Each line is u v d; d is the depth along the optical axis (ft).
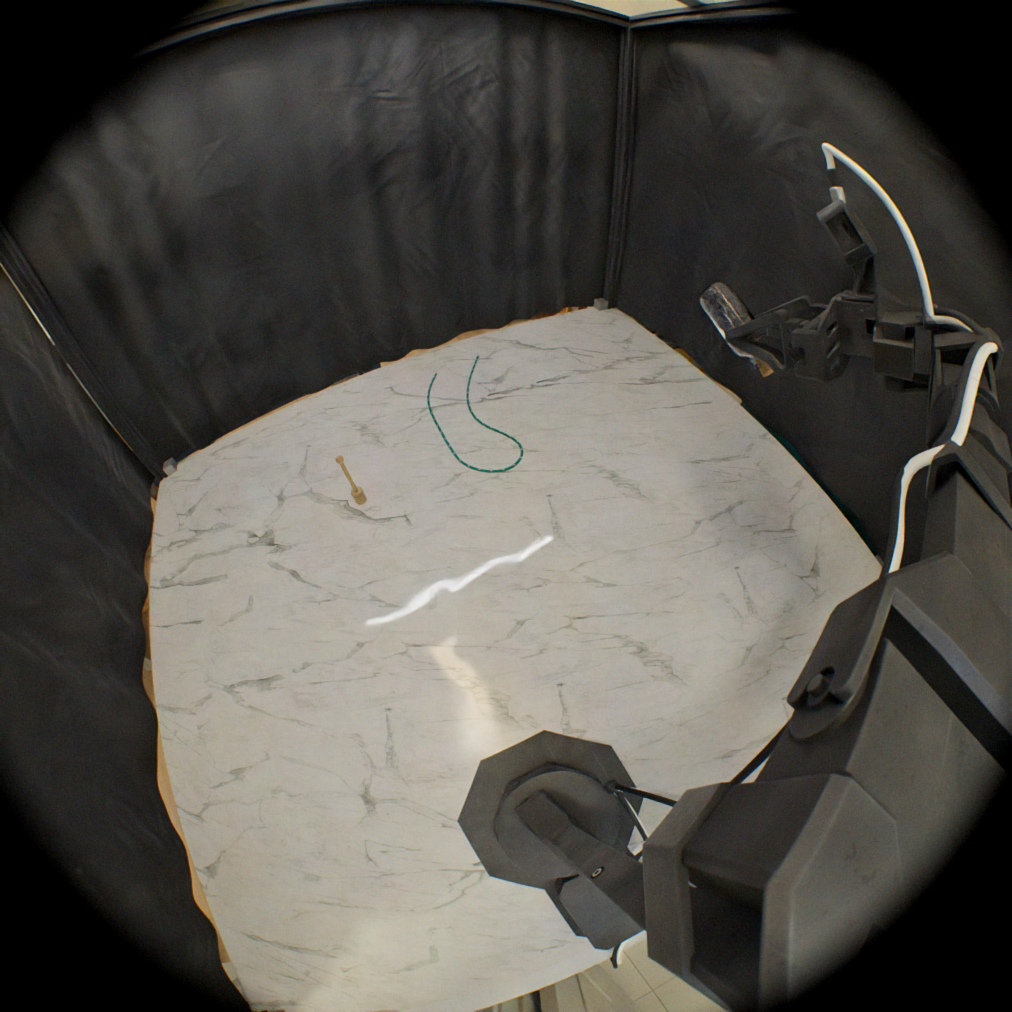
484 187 2.029
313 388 2.628
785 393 2.015
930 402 0.456
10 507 0.781
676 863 0.183
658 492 2.006
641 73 1.400
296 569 1.831
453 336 2.930
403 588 1.761
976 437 0.260
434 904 0.933
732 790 0.211
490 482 2.091
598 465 2.128
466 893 0.969
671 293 2.587
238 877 0.892
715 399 2.446
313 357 2.440
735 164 1.427
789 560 1.710
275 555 1.881
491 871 1.011
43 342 1.058
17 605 0.713
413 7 0.836
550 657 1.552
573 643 1.581
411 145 1.605
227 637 1.607
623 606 1.661
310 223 1.773
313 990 0.593
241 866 0.931
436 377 2.650
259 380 2.393
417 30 0.967
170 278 1.501
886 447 1.440
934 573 0.186
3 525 0.725
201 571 1.827
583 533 1.887
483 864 1.030
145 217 1.123
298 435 2.404
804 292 1.545
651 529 1.879
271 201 1.497
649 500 1.979
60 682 0.774
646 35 1.118
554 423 2.328
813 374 0.665
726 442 2.205
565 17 1.051
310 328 2.275
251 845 1.008
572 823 0.708
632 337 2.900
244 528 1.989
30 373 0.934
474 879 1.008
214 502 2.117
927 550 0.257
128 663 1.351
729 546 1.792
